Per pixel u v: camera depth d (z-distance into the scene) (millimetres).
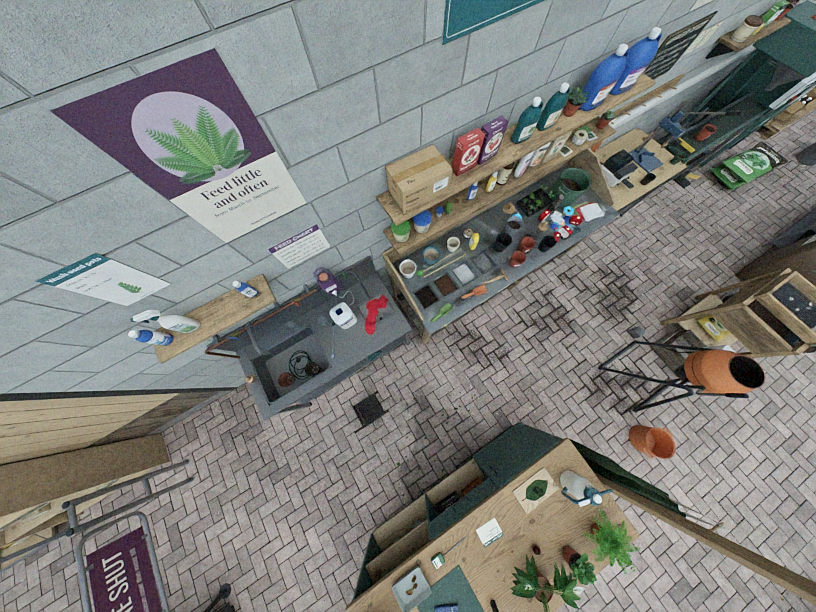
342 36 781
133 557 1844
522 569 1552
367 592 1538
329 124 980
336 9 724
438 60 1003
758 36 2094
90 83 600
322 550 2345
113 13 542
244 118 814
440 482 2397
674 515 1243
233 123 809
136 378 1661
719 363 1885
